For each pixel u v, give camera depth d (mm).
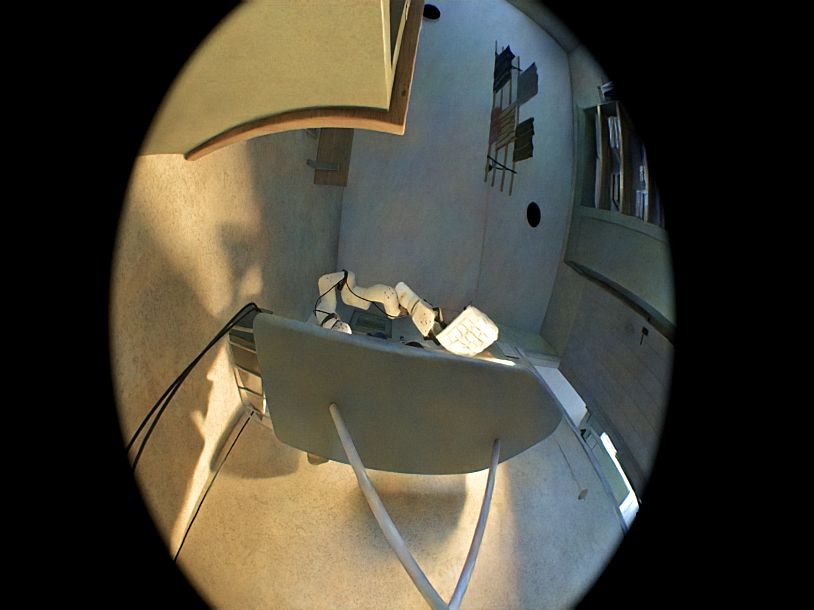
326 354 388
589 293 1377
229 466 449
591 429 2463
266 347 386
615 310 970
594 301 1296
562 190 1690
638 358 607
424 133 1655
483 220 1954
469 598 285
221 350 513
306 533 405
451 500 587
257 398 462
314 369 402
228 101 124
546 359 1808
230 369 570
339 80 155
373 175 1826
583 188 1172
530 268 2111
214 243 417
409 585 337
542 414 469
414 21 158
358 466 320
